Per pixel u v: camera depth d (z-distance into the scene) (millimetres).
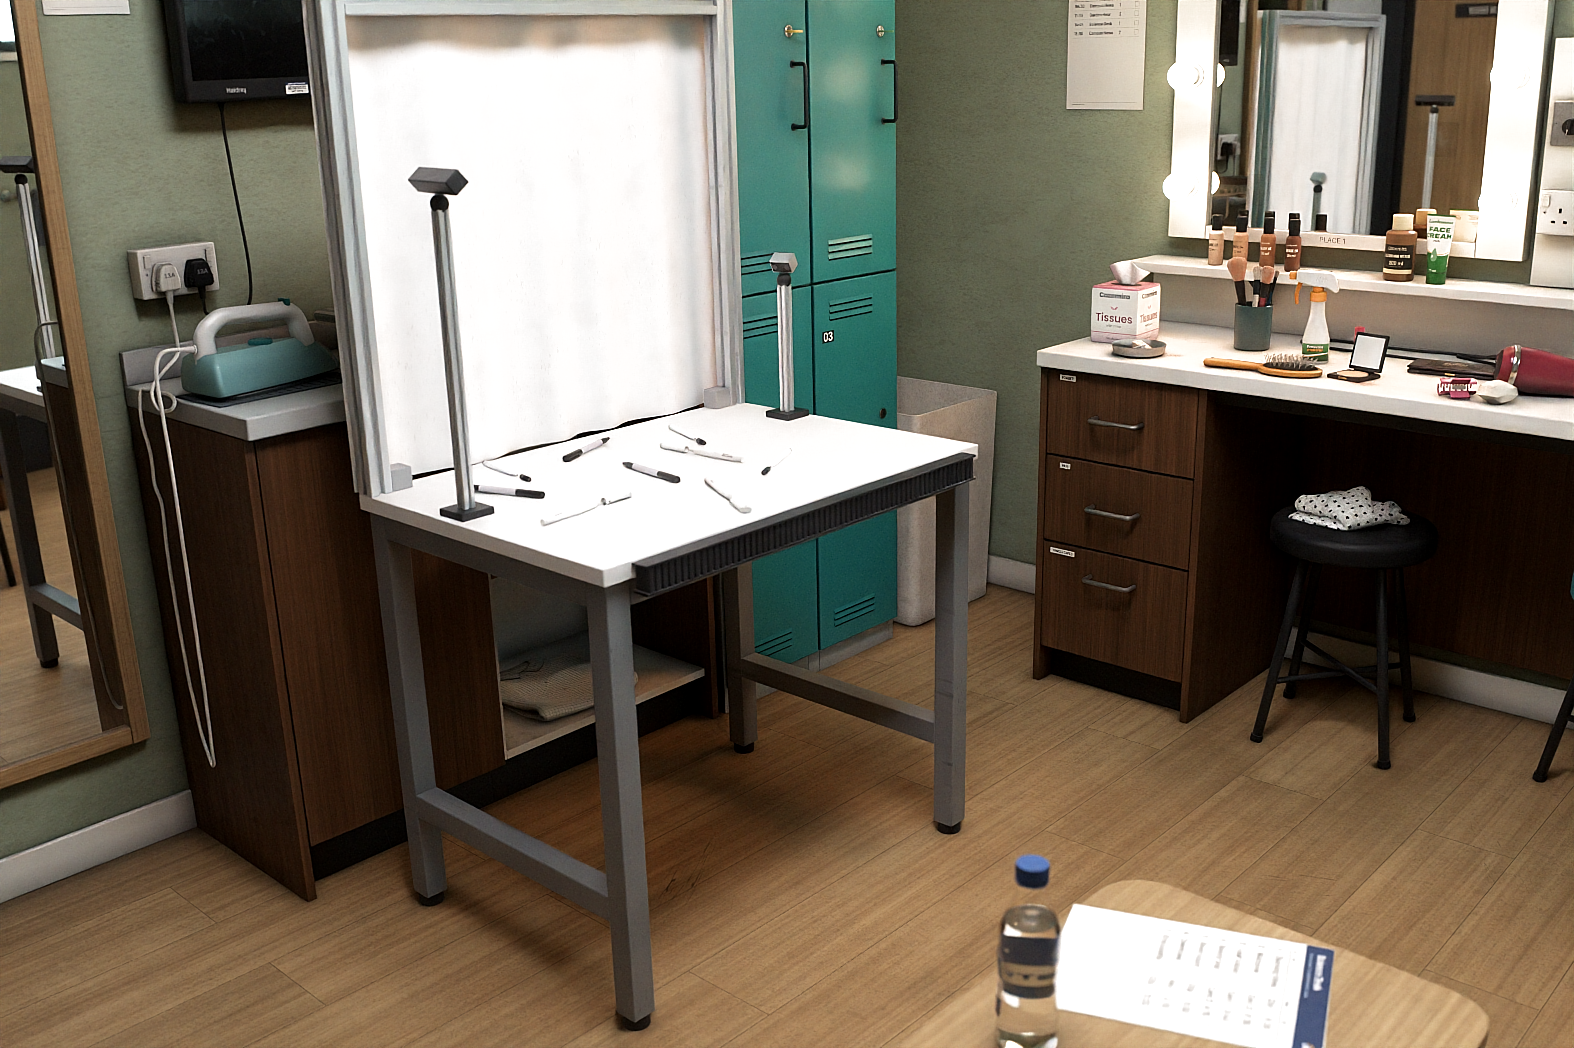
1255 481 3247
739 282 2876
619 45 2627
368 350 2307
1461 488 3151
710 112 2774
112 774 2743
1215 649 3256
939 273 4001
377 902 2604
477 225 2470
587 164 2619
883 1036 2209
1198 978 1607
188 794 2854
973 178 3853
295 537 2457
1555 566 3053
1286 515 3074
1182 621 3165
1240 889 2570
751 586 3048
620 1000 2234
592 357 2717
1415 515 3051
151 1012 2300
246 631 2512
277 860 2654
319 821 2594
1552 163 2874
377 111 2305
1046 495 3329
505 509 2276
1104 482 3216
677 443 2646
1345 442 3305
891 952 2421
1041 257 3770
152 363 2639
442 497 2350
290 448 2419
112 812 2757
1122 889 1790
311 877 2603
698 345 2917
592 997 2322
